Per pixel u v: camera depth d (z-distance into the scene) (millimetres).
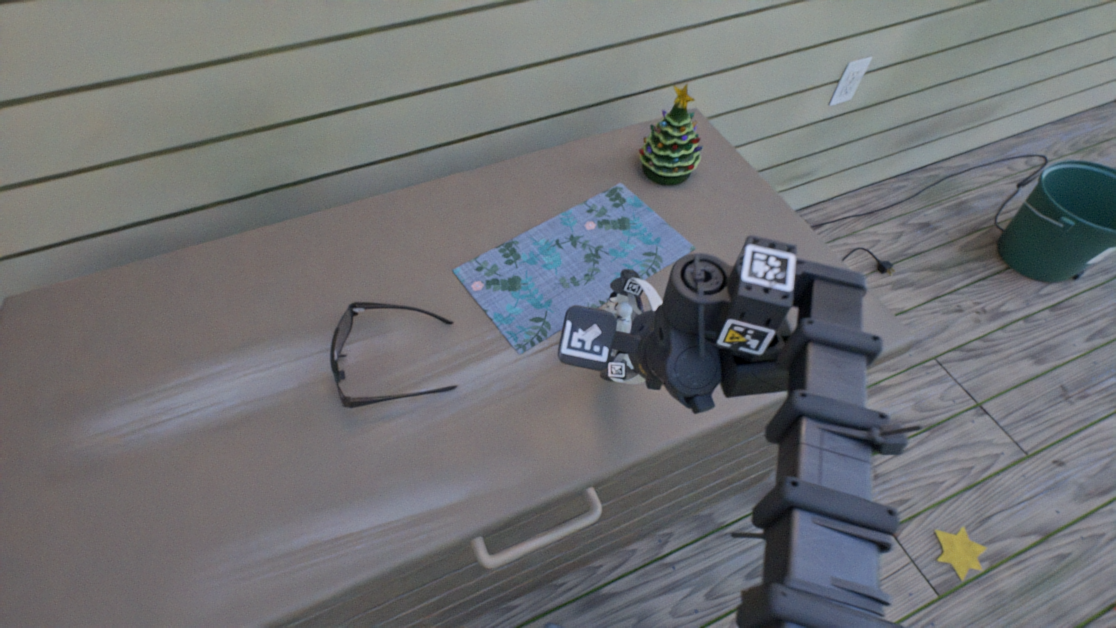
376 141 985
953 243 1687
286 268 848
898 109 1565
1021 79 1709
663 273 848
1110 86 1986
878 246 1679
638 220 907
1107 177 1531
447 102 983
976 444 1326
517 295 819
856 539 273
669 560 1174
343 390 732
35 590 597
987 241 1692
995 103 1755
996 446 1323
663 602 1129
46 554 617
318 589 598
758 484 1260
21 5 667
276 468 673
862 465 297
